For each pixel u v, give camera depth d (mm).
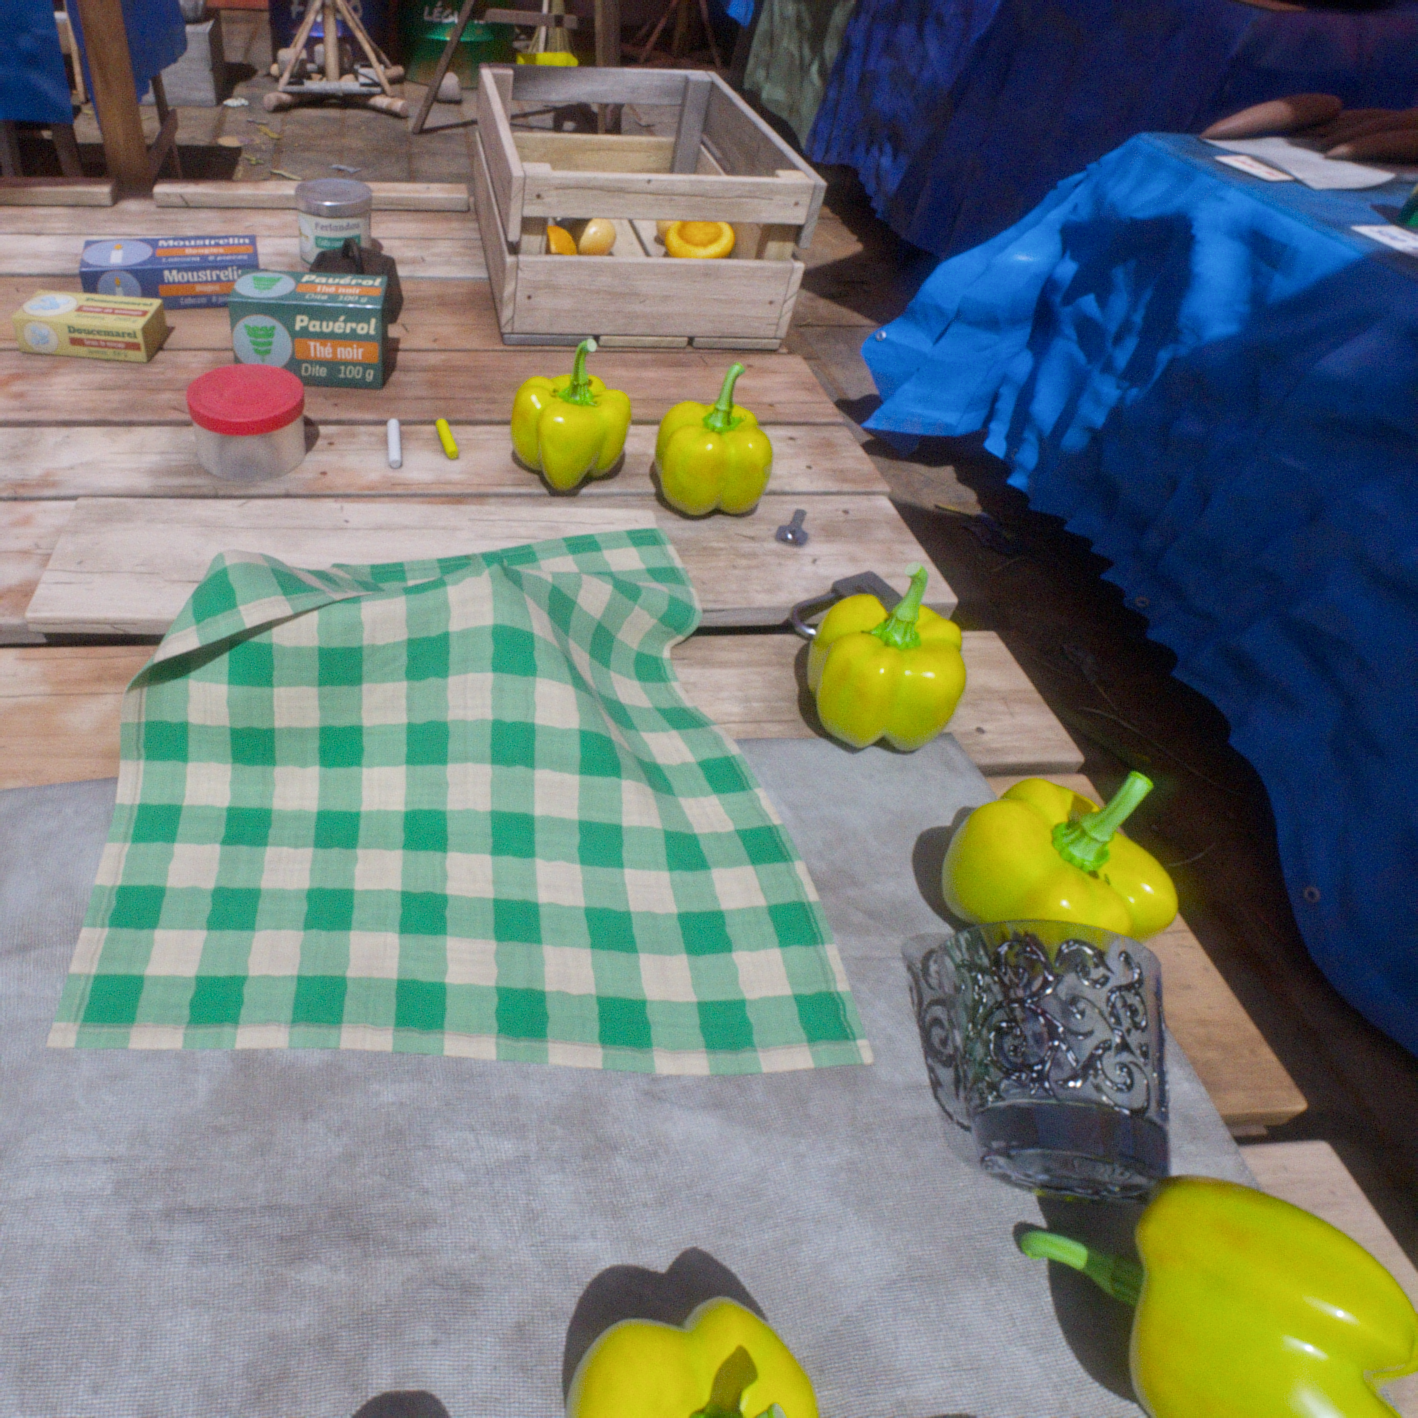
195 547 671
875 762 572
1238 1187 333
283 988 454
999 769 585
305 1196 392
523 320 933
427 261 1096
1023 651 1790
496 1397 347
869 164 3185
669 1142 413
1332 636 1324
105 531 680
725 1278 377
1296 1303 299
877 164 3153
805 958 476
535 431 745
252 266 964
